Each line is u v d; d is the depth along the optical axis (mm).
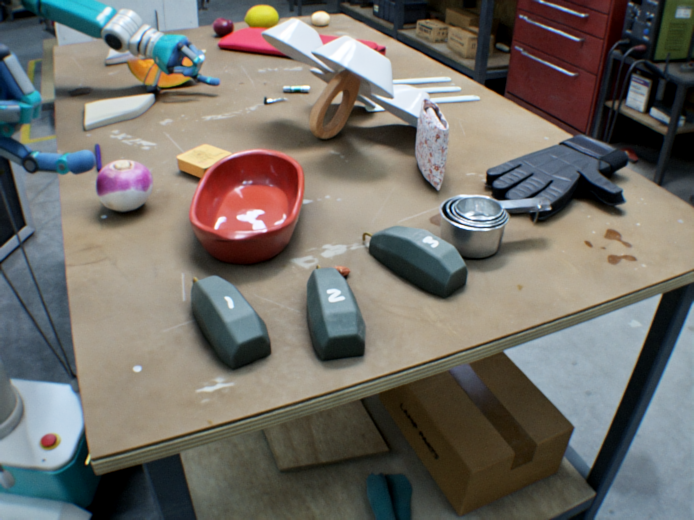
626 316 1969
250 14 1698
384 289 723
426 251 710
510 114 1225
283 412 572
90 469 1233
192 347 628
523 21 3095
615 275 760
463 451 1074
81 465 1187
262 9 1694
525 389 1204
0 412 1156
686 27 2386
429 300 708
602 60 2674
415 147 1067
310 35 1002
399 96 1035
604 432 1555
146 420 543
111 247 778
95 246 779
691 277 784
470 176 980
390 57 1537
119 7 3104
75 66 1454
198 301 640
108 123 1125
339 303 622
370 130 1125
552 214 871
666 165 2437
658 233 852
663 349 945
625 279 753
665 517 1325
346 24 1833
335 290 637
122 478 1390
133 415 547
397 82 1343
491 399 1180
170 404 561
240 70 1416
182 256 767
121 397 565
